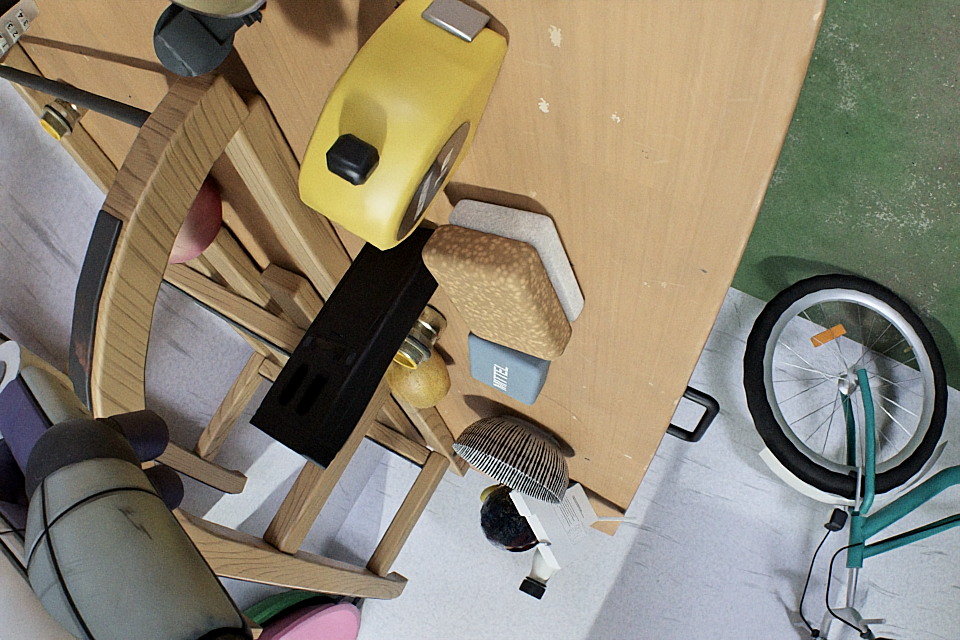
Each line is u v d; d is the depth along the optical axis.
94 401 0.243
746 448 1.448
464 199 0.262
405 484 1.518
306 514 0.482
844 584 1.263
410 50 0.160
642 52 0.152
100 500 0.077
